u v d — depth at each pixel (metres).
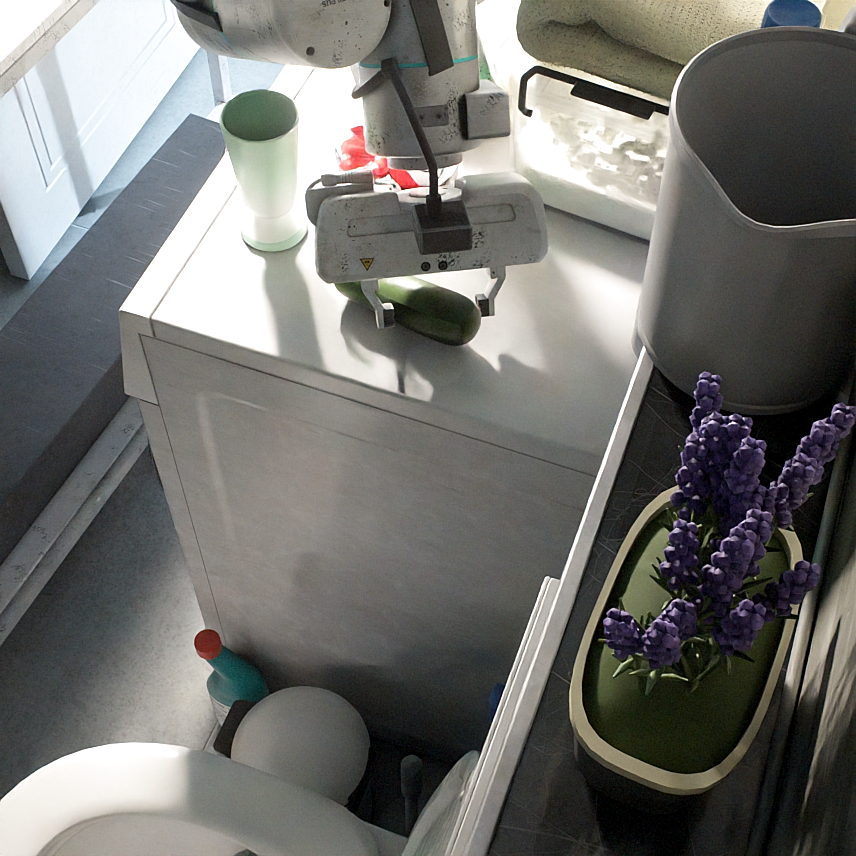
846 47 0.570
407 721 1.697
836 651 0.480
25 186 2.174
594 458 1.055
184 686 1.843
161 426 1.286
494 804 0.508
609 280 1.167
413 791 1.418
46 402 1.827
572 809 0.508
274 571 1.473
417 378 1.098
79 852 1.361
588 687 0.473
